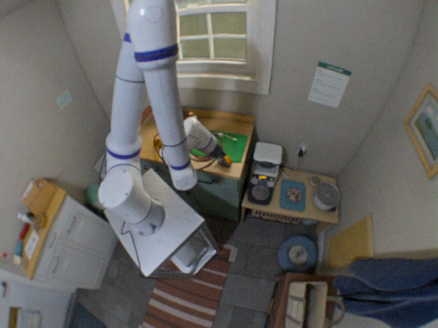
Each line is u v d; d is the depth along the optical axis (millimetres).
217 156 859
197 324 1090
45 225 708
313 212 1223
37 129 776
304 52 707
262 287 1284
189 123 703
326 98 874
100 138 1513
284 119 1101
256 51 832
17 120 573
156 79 353
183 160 606
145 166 1128
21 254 546
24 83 541
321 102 908
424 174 412
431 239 302
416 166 469
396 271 340
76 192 1285
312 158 1314
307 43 662
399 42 420
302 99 939
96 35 774
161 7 223
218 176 1015
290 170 1459
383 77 616
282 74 851
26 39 388
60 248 812
